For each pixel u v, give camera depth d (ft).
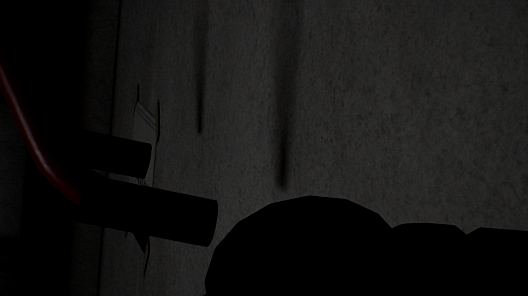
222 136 4.201
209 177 4.360
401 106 2.575
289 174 3.365
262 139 3.674
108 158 4.420
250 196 3.769
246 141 3.865
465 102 2.260
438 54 2.399
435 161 2.378
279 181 3.459
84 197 3.263
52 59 6.752
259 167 3.687
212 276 0.352
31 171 6.784
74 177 3.265
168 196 3.320
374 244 0.352
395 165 2.586
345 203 0.362
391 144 2.617
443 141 2.347
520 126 2.038
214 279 0.352
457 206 2.264
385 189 2.634
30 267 6.827
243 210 3.844
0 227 6.934
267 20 3.710
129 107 6.356
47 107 3.255
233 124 4.054
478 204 2.176
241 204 3.874
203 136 4.507
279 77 3.533
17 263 6.855
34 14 6.717
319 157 3.109
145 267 5.550
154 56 5.694
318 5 3.205
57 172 3.259
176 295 4.804
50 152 3.249
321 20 3.170
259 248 0.356
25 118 3.236
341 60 2.987
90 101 6.954
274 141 3.540
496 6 2.158
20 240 6.816
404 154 2.540
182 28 5.056
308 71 3.254
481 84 2.197
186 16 4.988
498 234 0.354
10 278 6.966
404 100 2.560
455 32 2.326
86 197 3.264
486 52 2.186
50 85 6.762
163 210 3.301
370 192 2.725
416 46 2.515
